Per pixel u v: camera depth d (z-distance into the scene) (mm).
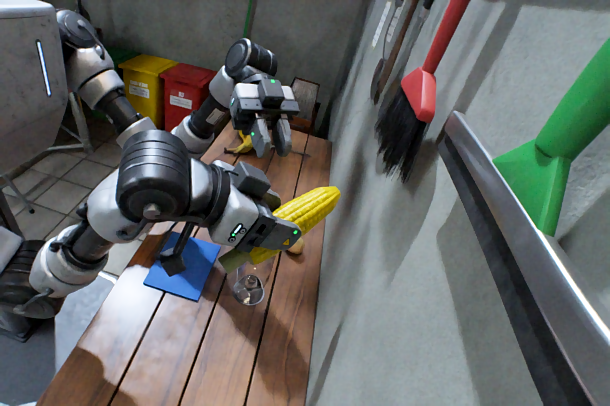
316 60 2282
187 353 556
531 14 216
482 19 294
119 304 587
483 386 169
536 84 196
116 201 268
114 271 1432
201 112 574
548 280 117
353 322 443
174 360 538
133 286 627
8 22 395
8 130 450
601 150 138
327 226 898
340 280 586
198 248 745
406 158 337
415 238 332
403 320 301
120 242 317
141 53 2395
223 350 580
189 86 2112
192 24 2216
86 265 353
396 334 305
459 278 232
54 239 361
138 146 277
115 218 288
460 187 219
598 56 116
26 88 456
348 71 1562
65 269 343
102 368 489
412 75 353
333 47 2206
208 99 562
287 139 463
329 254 757
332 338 518
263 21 2153
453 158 240
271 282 733
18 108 454
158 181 261
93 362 491
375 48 929
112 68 612
